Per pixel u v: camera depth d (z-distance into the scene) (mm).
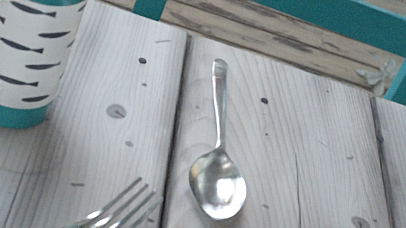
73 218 488
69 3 471
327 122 656
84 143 541
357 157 634
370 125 674
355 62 2317
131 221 503
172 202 527
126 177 530
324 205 577
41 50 486
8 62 489
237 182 551
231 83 651
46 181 503
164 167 550
